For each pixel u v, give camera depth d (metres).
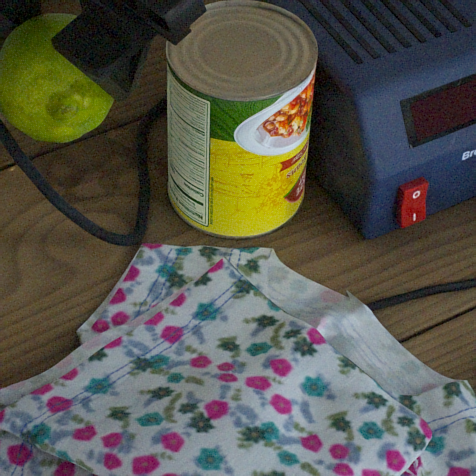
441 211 0.701
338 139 0.663
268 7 0.655
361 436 0.582
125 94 0.561
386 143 0.643
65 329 0.640
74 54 0.484
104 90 0.549
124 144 0.728
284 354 0.616
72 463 0.581
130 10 0.482
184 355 0.620
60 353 0.630
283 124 0.628
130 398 0.593
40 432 0.573
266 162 0.642
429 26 0.669
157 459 0.555
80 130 0.562
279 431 0.576
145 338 0.629
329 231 0.689
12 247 0.674
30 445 0.590
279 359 0.613
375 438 0.582
